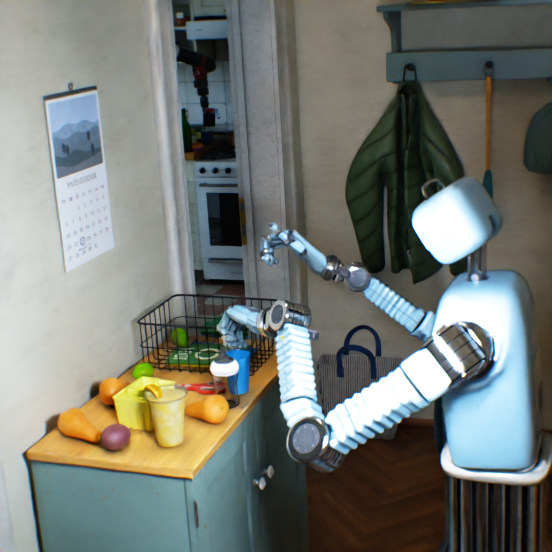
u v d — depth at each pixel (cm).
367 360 412.7
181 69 672.7
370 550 328.9
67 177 229.0
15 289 212.1
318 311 421.3
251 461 237.9
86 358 242.5
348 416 177.9
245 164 378.9
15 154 210.0
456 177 360.2
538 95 365.1
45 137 220.9
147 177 270.3
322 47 387.2
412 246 377.3
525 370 181.0
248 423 234.7
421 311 237.8
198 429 220.9
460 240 178.8
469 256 187.3
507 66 356.2
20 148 211.7
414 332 238.4
